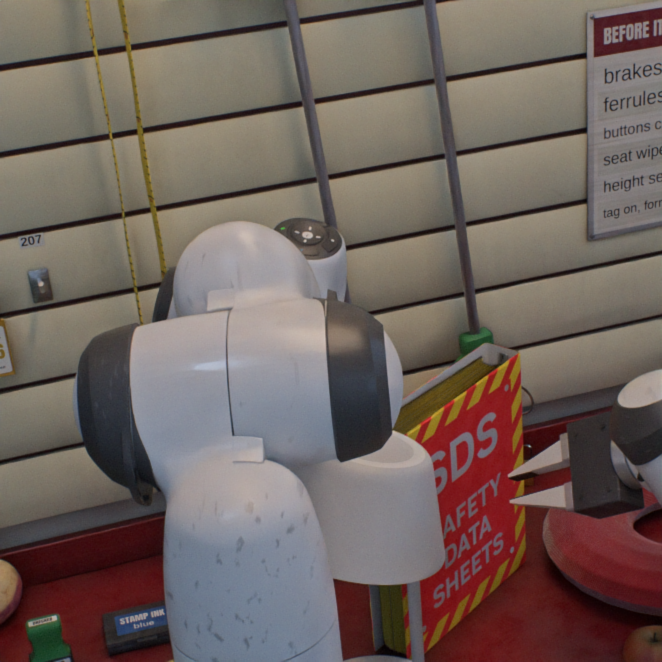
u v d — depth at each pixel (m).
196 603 0.797
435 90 1.658
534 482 1.904
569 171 1.760
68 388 1.676
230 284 0.907
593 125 1.738
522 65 1.689
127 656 1.633
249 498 0.790
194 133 1.590
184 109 1.574
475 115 1.687
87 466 1.729
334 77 1.612
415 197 1.710
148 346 0.846
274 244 0.923
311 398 0.829
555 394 1.901
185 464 0.828
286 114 1.614
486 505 1.620
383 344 0.849
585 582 1.621
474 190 1.730
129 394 0.835
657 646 1.467
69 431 1.701
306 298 0.901
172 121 1.576
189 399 0.828
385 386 0.839
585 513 1.433
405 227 1.723
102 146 1.563
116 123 1.557
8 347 1.600
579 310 1.854
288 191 1.655
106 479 1.744
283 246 0.928
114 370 0.838
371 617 1.576
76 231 1.596
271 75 1.588
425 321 1.789
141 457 0.832
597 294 1.852
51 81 1.516
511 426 1.624
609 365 1.908
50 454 1.708
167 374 0.833
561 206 1.790
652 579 1.580
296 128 1.625
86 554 1.789
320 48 1.593
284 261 0.921
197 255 0.920
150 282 1.650
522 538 1.713
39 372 1.656
